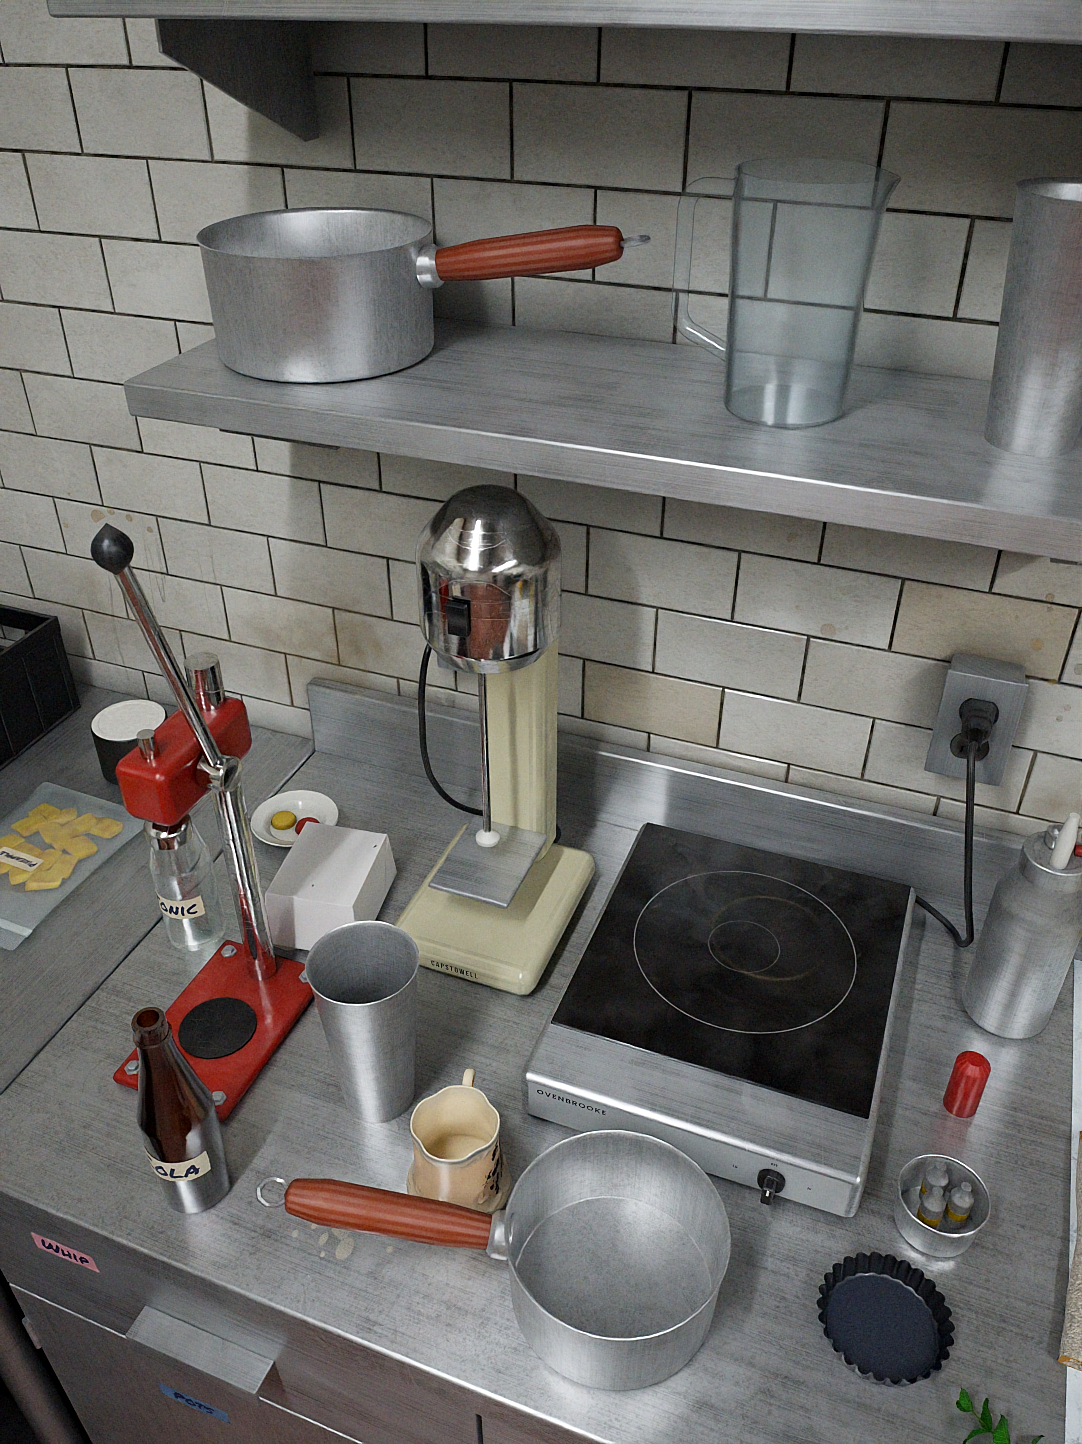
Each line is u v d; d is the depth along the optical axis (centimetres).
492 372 94.9
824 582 108.9
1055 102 81.8
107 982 112.5
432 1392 83.7
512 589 92.1
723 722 121.9
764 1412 79.7
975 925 118.8
